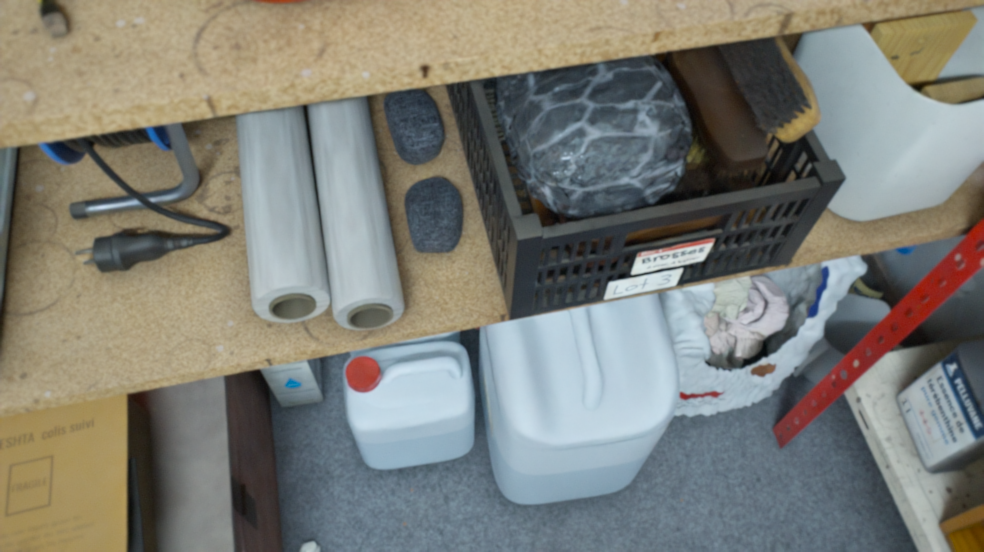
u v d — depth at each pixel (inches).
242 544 38.89
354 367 43.61
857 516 50.97
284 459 51.80
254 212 29.36
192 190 32.06
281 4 19.15
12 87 17.57
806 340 47.57
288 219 28.99
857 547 49.98
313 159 33.90
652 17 19.28
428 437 47.01
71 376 28.60
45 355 28.98
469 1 19.38
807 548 49.86
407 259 31.50
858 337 57.53
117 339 29.39
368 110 33.15
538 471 43.68
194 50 18.29
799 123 27.65
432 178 32.52
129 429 36.86
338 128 31.47
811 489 51.77
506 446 42.46
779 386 55.40
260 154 30.47
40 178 32.99
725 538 50.03
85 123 17.54
